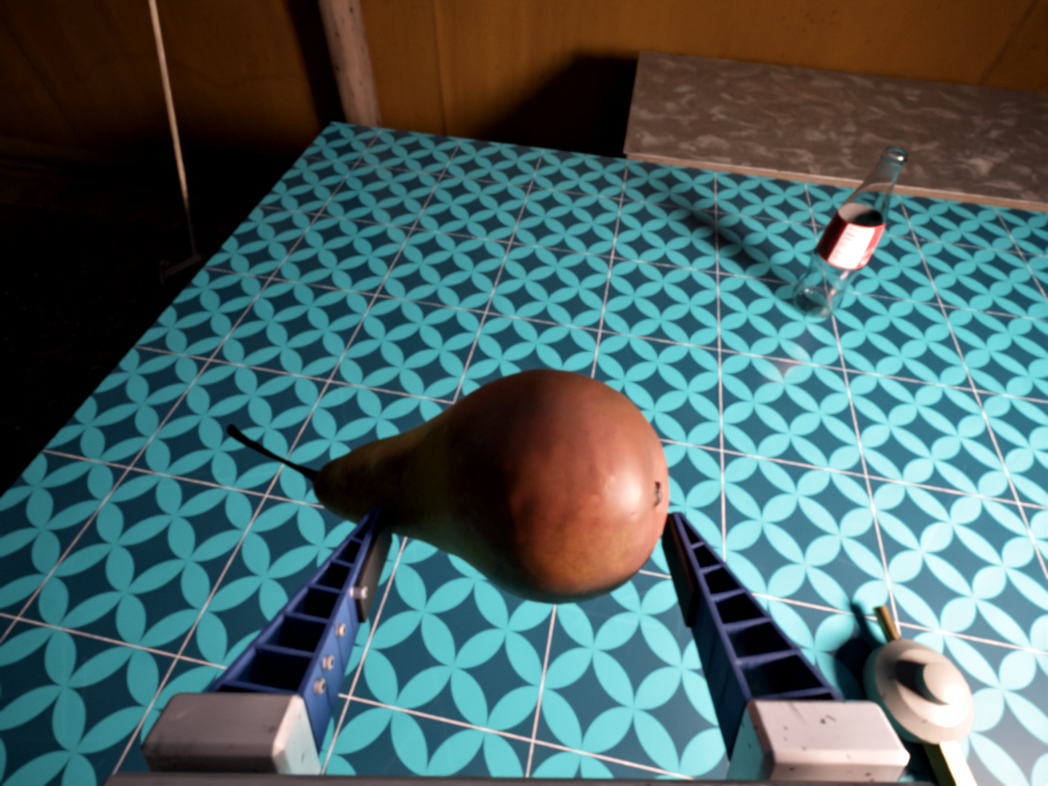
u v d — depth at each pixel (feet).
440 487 0.486
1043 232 2.762
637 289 2.418
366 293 2.357
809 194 2.920
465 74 5.537
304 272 2.430
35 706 1.386
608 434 0.452
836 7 4.556
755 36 4.821
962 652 1.523
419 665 1.467
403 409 1.984
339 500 0.588
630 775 1.330
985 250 2.658
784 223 2.752
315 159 3.007
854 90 3.853
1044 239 2.726
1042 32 4.423
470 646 1.500
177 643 1.485
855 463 1.893
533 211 2.760
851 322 2.324
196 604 1.549
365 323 2.246
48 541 1.650
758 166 3.191
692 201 2.851
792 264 2.553
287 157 6.696
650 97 3.703
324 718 0.400
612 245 2.606
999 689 1.468
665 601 1.588
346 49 4.877
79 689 1.412
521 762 1.340
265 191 7.131
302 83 5.942
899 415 2.026
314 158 3.013
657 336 2.244
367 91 5.217
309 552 1.650
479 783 0.294
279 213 2.694
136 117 6.647
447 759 1.340
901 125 3.549
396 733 1.371
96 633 1.495
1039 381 2.147
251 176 6.988
